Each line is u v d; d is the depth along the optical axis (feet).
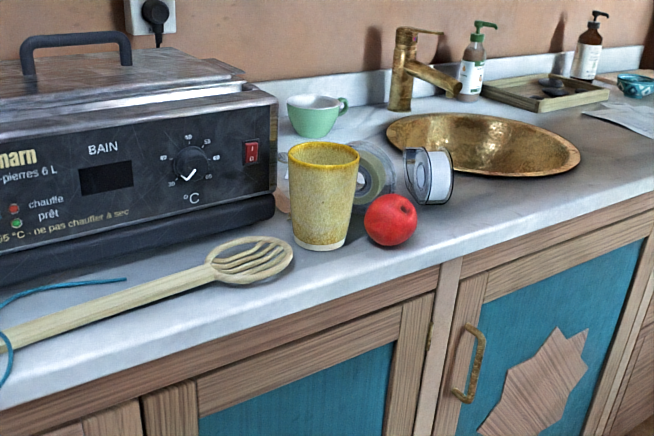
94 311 1.797
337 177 2.112
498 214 2.657
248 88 2.328
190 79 2.194
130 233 2.077
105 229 2.015
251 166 2.256
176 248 2.247
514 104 4.323
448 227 2.517
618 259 3.478
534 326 3.218
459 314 2.708
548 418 3.808
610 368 4.031
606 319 3.726
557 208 2.766
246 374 2.102
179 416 2.004
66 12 2.927
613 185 3.042
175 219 2.168
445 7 4.282
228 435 2.214
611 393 4.239
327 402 2.467
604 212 3.112
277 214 2.548
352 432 2.655
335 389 2.462
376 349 2.509
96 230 1.997
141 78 2.145
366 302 2.320
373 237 2.291
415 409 2.825
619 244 3.348
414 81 4.323
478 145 4.011
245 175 2.256
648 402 4.808
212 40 3.410
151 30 3.061
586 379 3.935
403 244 2.363
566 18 5.085
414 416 2.846
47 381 1.634
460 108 4.208
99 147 1.889
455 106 4.249
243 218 2.331
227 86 2.246
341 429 2.599
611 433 4.588
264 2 3.494
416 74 3.815
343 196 2.168
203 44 3.390
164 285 1.933
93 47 3.064
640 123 4.080
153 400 1.914
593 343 3.761
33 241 1.882
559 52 5.173
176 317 1.862
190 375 1.968
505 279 2.810
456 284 2.600
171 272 2.095
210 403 2.061
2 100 1.854
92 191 1.931
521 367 3.301
